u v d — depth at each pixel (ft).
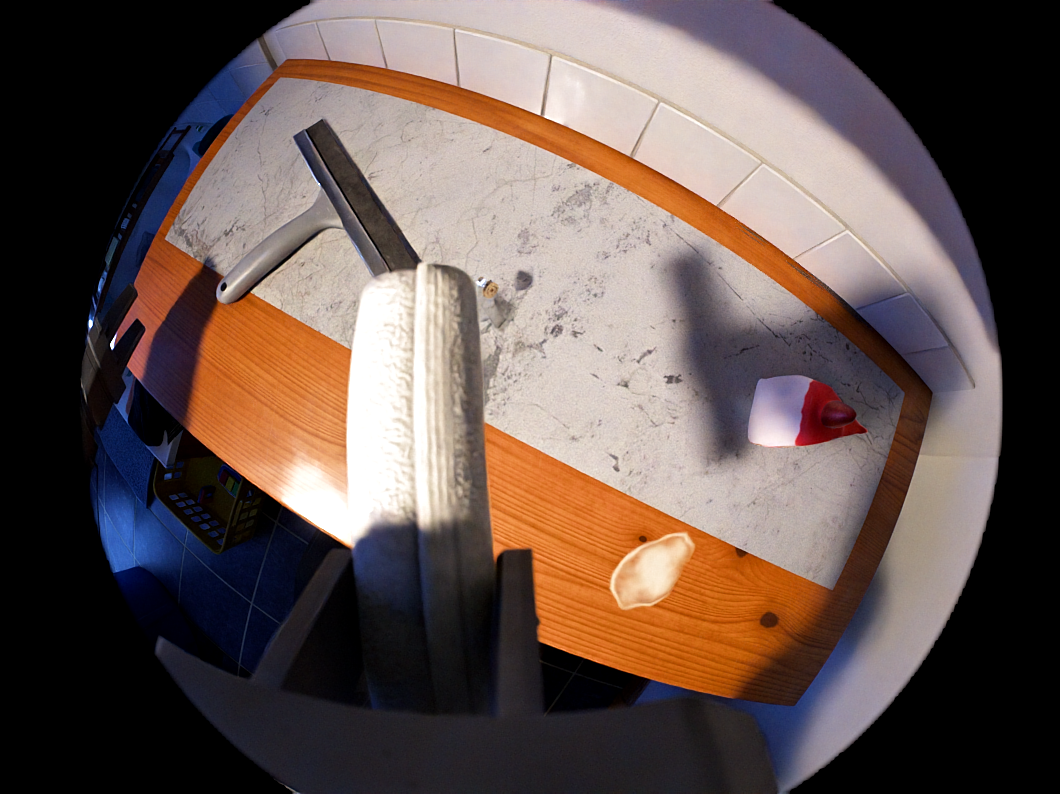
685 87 0.920
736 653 1.294
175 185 3.239
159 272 1.181
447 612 0.295
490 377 1.262
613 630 1.266
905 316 1.159
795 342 1.341
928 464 1.963
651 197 1.325
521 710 0.190
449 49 1.075
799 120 0.798
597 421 1.280
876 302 1.237
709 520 1.296
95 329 0.646
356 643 0.314
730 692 1.289
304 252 1.231
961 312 0.891
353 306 1.239
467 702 0.282
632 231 1.310
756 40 0.617
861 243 1.036
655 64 0.885
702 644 1.286
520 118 1.304
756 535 1.307
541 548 1.260
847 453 1.346
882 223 0.916
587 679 4.039
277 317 1.223
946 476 1.737
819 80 0.614
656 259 1.312
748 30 0.597
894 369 1.387
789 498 1.320
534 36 0.945
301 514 1.208
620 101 1.067
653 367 1.298
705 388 1.309
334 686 0.253
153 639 2.514
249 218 1.218
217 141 1.212
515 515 1.258
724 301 1.325
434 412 0.329
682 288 1.315
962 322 0.922
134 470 3.640
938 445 1.789
